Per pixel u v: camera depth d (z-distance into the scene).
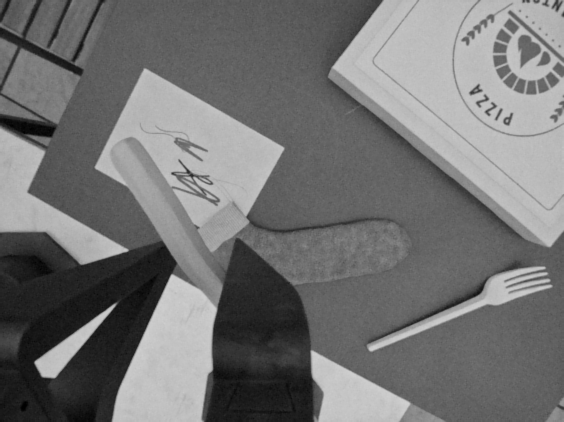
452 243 0.410
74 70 0.750
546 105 0.351
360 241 0.402
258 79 0.391
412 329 0.414
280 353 0.067
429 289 0.417
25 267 0.548
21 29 0.621
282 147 0.399
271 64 0.389
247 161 0.402
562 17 0.340
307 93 0.392
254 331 0.070
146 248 0.127
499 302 0.412
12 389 0.068
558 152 0.356
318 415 0.613
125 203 0.409
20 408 0.070
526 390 0.432
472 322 0.422
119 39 0.387
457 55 0.346
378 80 0.350
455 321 0.422
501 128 0.354
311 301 0.421
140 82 0.392
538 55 0.345
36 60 1.076
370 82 0.351
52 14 0.618
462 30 0.343
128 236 0.414
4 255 0.586
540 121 0.353
